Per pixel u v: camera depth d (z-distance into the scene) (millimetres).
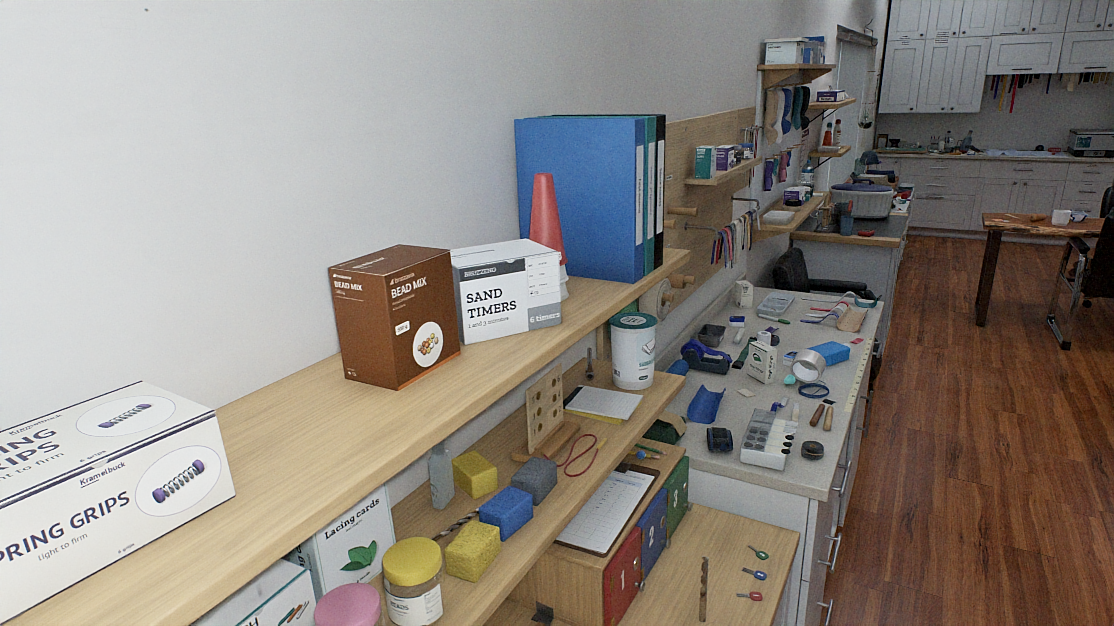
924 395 3894
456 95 1105
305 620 820
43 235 616
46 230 617
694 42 2070
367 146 948
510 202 1289
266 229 822
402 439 710
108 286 671
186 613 496
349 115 912
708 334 2444
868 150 7497
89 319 660
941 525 2784
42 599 495
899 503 2933
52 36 601
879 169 6944
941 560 2586
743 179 2736
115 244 671
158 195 702
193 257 745
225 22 741
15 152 589
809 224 4123
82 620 479
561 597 1288
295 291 873
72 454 524
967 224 7290
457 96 1107
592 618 1265
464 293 934
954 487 3033
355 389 830
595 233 1225
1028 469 3150
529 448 1204
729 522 1585
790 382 2032
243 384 823
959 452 3307
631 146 1139
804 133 3890
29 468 506
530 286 984
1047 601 2373
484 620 882
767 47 2740
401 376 821
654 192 1246
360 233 959
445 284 876
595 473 1173
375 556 937
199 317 761
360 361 835
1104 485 3014
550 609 1311
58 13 603
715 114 2287
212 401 789
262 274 826
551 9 1324
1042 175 6837
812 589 1739
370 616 754
